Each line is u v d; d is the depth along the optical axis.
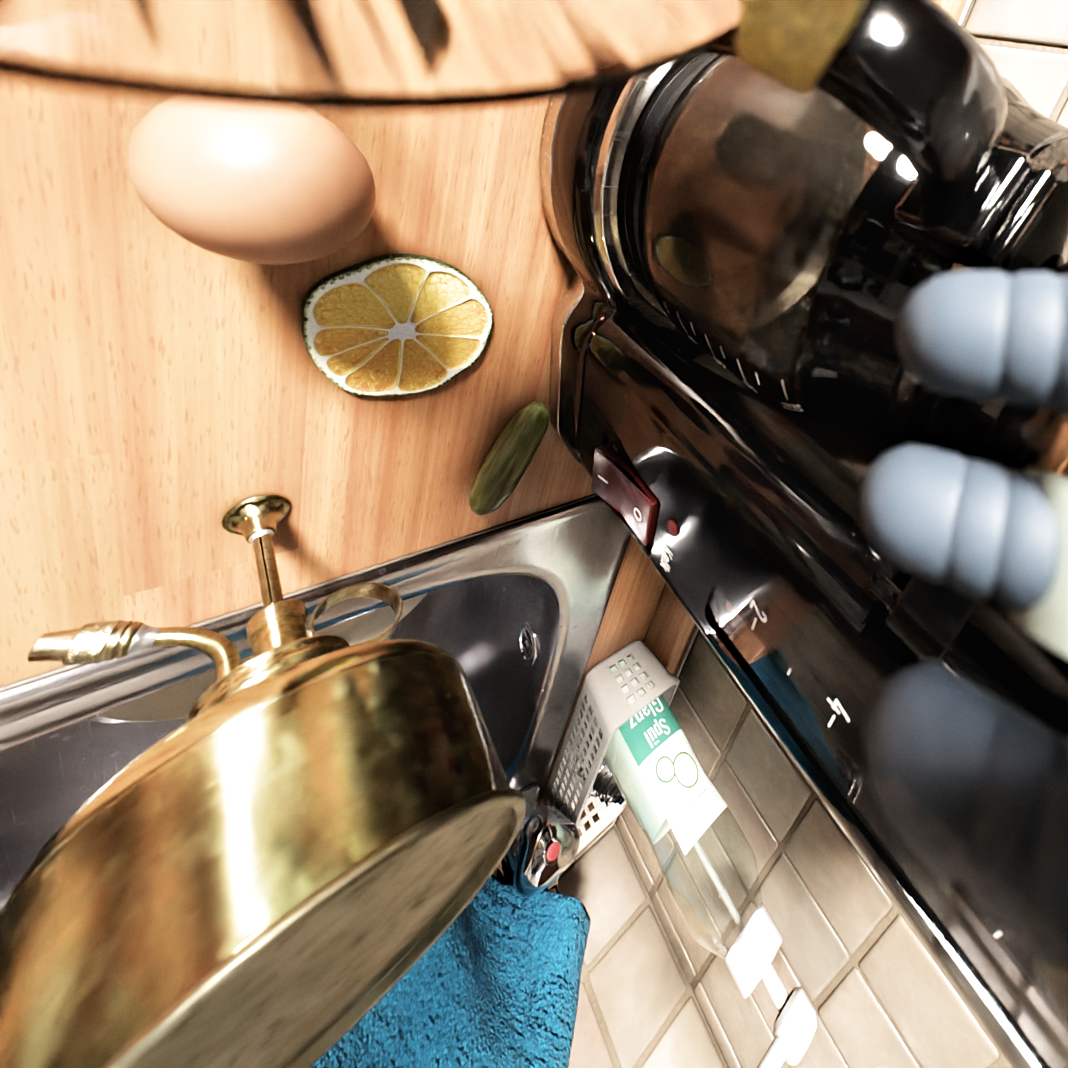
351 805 0.098
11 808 0.293
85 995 0.076
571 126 0.166
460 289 0.191
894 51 0.074
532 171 0.191
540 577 0.310
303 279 0.157
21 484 0.134
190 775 0.096
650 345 0.189
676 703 0.467
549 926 0.361
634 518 0.193
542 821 0.371
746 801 0.406
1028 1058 0.103
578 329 0.207
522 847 0.363
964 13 0.282
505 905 0.370
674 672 0.454
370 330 0.175
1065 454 0.078
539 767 0.431
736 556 0.149
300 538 0.194
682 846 0.341
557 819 0.376
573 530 0.310
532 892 0.349
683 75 0.170
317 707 0.109
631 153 0.170
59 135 0.113
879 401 0.129
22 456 0.132
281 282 0.153
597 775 0.404
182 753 0.098
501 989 0.331
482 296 0.197
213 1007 0.082
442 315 0.190
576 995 0.346
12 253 0.116
